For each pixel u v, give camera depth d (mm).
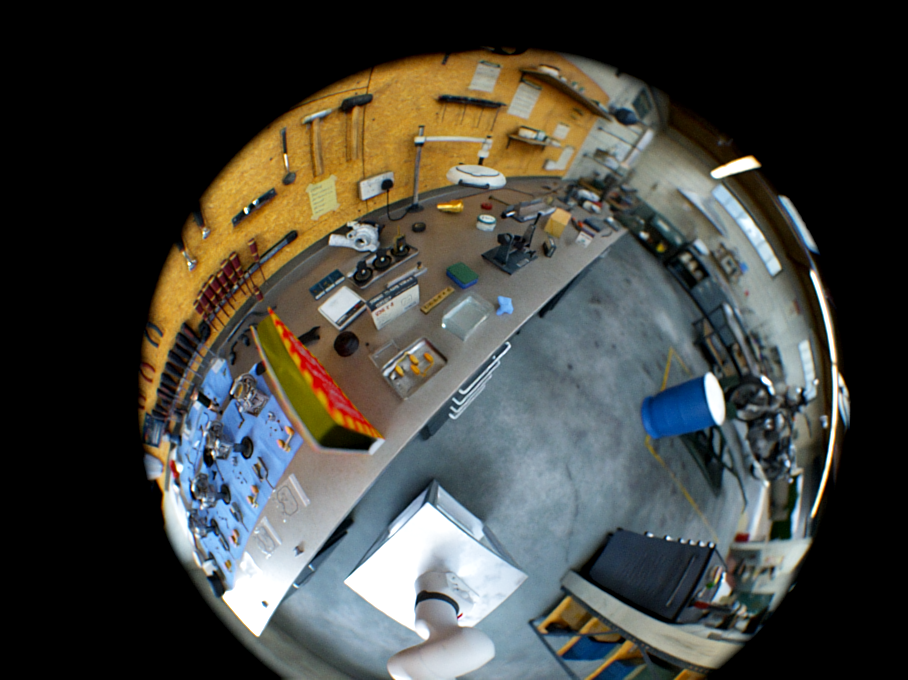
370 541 1060
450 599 410
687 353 2485
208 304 201
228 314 326
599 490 1525
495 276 697
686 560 633
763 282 1624
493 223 740
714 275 2506
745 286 2166
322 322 508
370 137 264
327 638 573
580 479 1514
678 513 1670
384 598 445
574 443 1583
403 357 520
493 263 707
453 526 586
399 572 495
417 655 178
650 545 946
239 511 267
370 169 411
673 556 732
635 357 2044
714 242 2176
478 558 569
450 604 392
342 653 535
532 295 709
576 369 1778
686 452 1919
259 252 313
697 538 1661
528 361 1682
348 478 427
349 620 758
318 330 498
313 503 379
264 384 409
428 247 675
